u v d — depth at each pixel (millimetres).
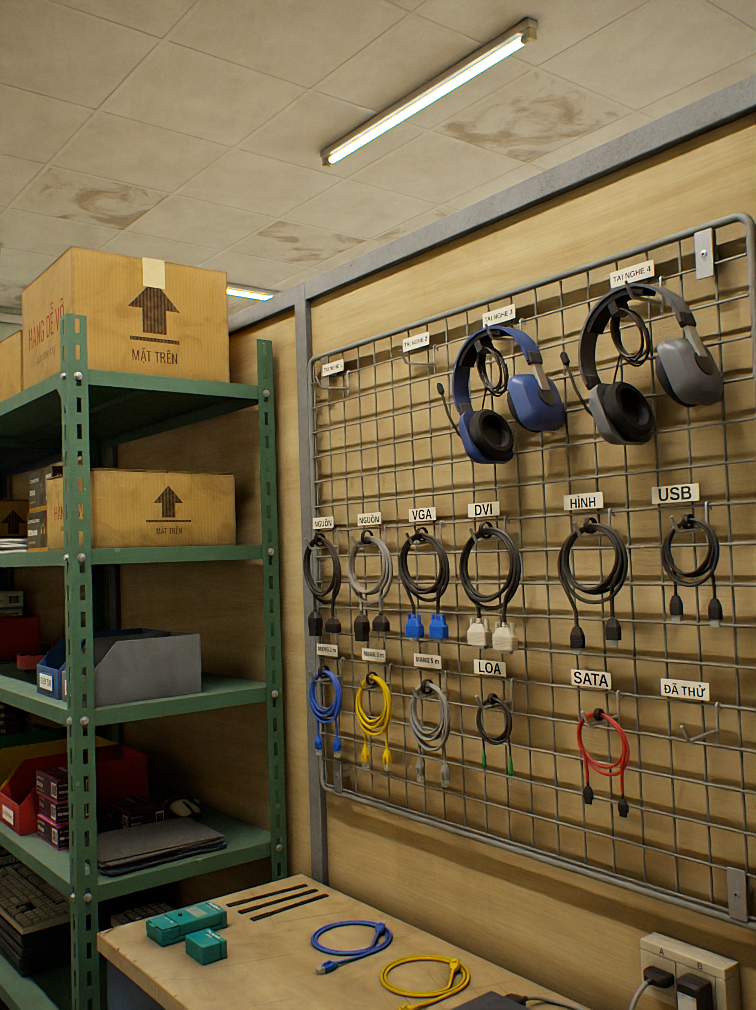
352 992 1368
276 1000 1351
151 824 1990
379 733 1598
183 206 4596
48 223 4764
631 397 1204
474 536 1380
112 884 1704
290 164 4142
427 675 1608
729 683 1152
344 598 1805
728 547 1154
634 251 1236
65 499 1714
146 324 1890
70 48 3152
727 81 3530
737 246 1145
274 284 5964
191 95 3499
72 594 1686
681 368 1087
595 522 1245
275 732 1932
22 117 3626
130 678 1781
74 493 1700
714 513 1169
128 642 1783
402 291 1665
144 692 1798
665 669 1203
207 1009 1331
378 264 1699
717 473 1166
